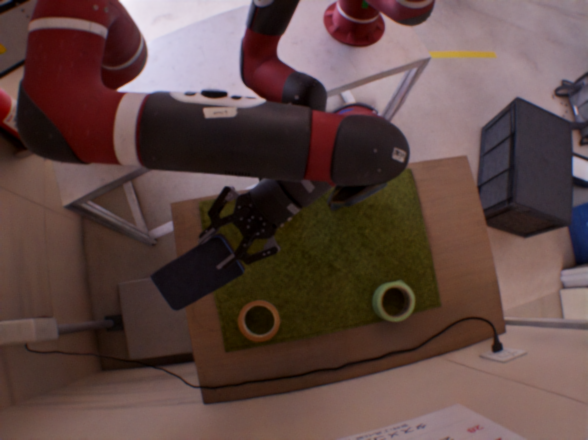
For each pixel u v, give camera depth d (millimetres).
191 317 965
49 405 991
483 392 592
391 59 1141
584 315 1691
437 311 989
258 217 608
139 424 781
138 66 729
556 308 1895
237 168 417
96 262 1861
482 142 2059
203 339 955
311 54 1132
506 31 2267
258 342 955
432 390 696
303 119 405
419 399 664
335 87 1111
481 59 2195
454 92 2129
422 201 1047
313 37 1146
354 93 2094
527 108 1667
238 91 1098
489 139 1966
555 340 733
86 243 1878
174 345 1720
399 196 1042
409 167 1065
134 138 390
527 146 1623
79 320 1649
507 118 1772
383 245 1014
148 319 1739
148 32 2140
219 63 1115
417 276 1002
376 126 425
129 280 1852
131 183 1949
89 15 368
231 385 929
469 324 984
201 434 685
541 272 1935
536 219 1665
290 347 960
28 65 359
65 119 375
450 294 999
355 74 1123
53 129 373
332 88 1110
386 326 978
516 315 1882
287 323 967
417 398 673
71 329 1317
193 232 1008
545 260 1950
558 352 646
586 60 2274
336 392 855
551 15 2343
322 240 1012
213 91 403
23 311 1199
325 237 1014
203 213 1014
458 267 1015
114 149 396
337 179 434
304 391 922
